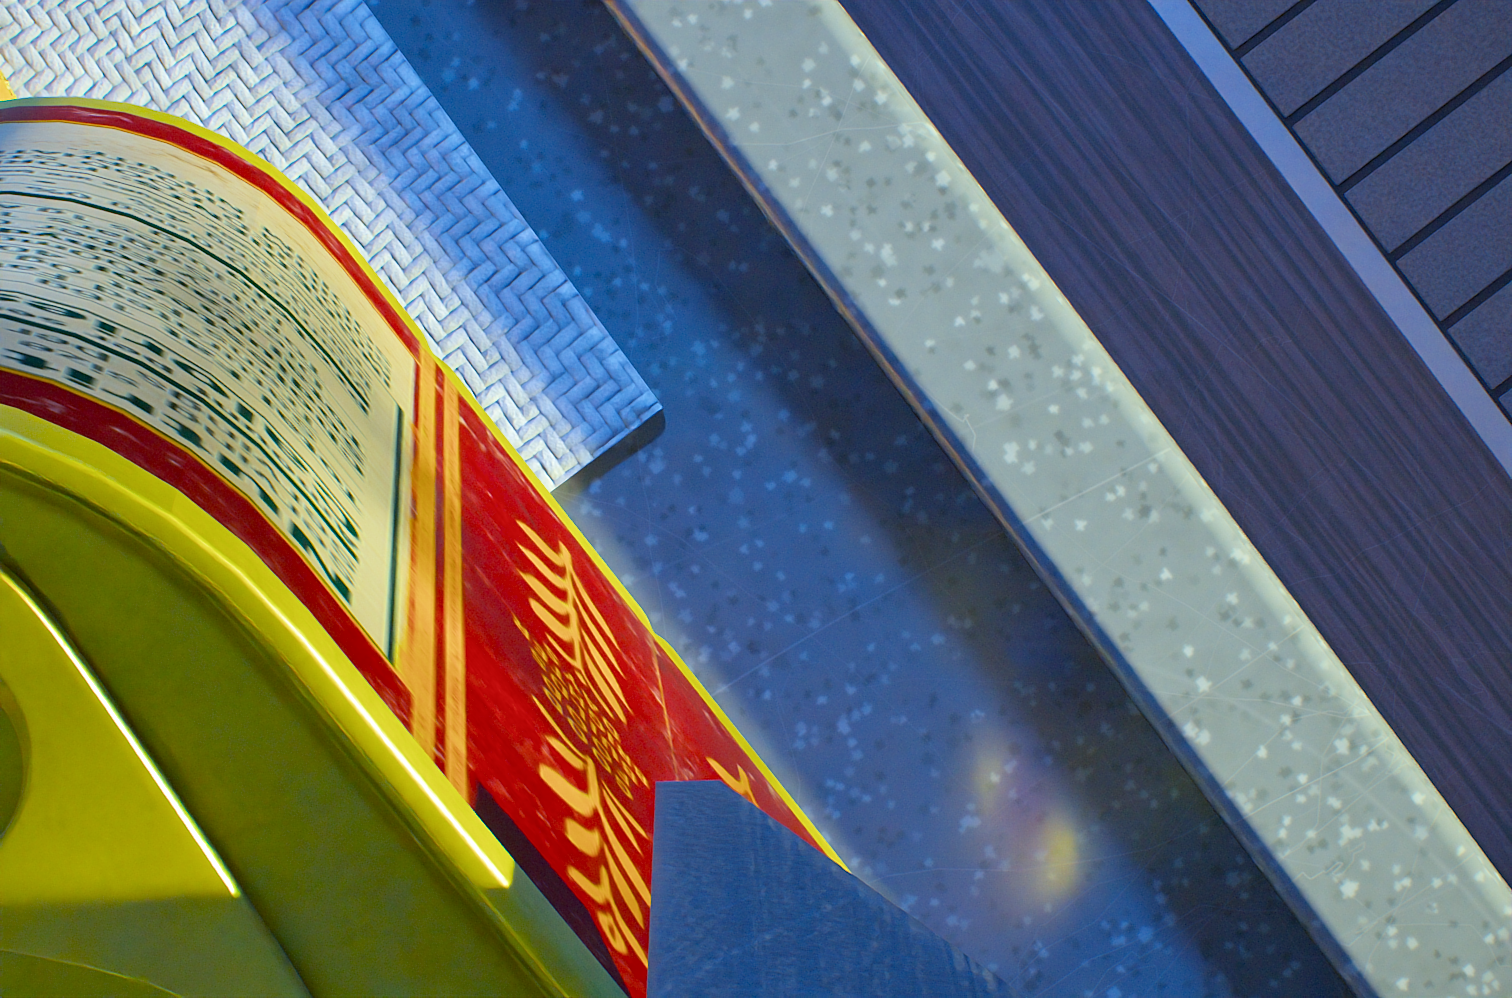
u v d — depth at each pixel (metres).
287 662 0.120
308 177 0.387
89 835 0.122
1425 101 1.289
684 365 0.385
